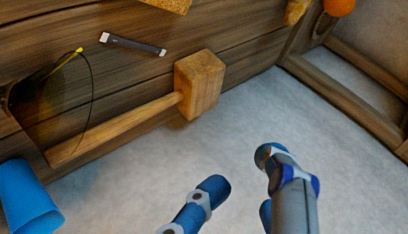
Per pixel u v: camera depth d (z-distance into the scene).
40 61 0.284
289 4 0.527
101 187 0.455
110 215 0.427
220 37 0.493
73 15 0.277
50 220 0.342
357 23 0.870
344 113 0.723
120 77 0.384
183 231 0.152
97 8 0.291
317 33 0.794
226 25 0.481
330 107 0.729
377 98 0.808
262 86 0.734
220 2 0.428
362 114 0.676
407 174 0.614
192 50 0.460
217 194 0.183
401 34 0.775
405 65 0.801
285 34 0.692
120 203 0.443
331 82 0.720
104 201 0.440
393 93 0.851
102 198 0.443
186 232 0.155
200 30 0.439
